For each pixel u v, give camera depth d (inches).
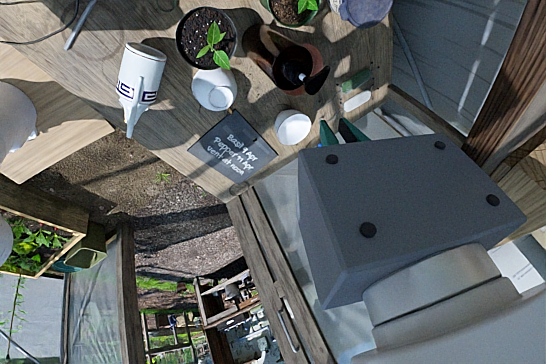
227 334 114.79
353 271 2.62
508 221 2.78
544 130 4.47
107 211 58.21
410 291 2.68
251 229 47.45
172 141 18.85
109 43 11.34
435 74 24.54
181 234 81.92
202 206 74.52
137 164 51.45
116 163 48.58
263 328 106.05
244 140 21.84
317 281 4.35
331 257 3.07
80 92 12.57
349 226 3.03
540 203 4.09
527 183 4.26
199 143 19.92
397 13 23.56
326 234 3.18
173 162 20.63
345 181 3.63
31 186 41.31
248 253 45.11
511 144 3.83
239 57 15.60
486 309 2.04
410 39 24.60
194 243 91.09
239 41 14.67
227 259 118.06
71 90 12.19
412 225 2.94
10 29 8.09
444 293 2.40
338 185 3.58
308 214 4.31
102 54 11.60
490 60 16.51
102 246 56.16
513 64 2.35
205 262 110.40
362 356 2.65
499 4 12.58
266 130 22.32
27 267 48.04
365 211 3.18
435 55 22.63
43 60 10.11
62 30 9.52
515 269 7.12
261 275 41.83
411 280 2.73
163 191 61.86
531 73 2.17
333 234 2.98
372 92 23.26
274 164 26.98
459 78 21.44
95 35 10.65
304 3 10.24
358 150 4.17
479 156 4.01
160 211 67.81
